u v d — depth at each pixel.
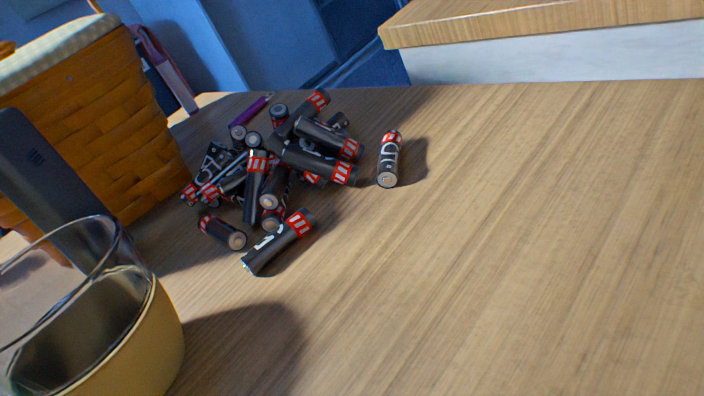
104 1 2.336
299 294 0.248
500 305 0.192
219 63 2.238
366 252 0.252
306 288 0.250
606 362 0.158
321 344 0.215
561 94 0.294
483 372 0.173
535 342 0.174
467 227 0.236
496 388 0.166
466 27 0.363
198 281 0.297
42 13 2.098
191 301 0.283
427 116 0.343
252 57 2.289
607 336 0.164
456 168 0.278
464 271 0.214
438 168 0.286
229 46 2.199
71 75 0.328
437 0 0.415
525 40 0.343
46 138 0.340
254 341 0.234
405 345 0.196
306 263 0.266
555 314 0.179
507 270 0.205
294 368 0.211
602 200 0.214
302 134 0.316
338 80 2.643
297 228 0.279
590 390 0.153
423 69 0.425
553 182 0.236
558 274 0.193
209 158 0.366
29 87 0.318
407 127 0.342
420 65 0.424
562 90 0.297
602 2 0.289
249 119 0.496
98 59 0.336
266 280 0.269
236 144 0.392
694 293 0.163
